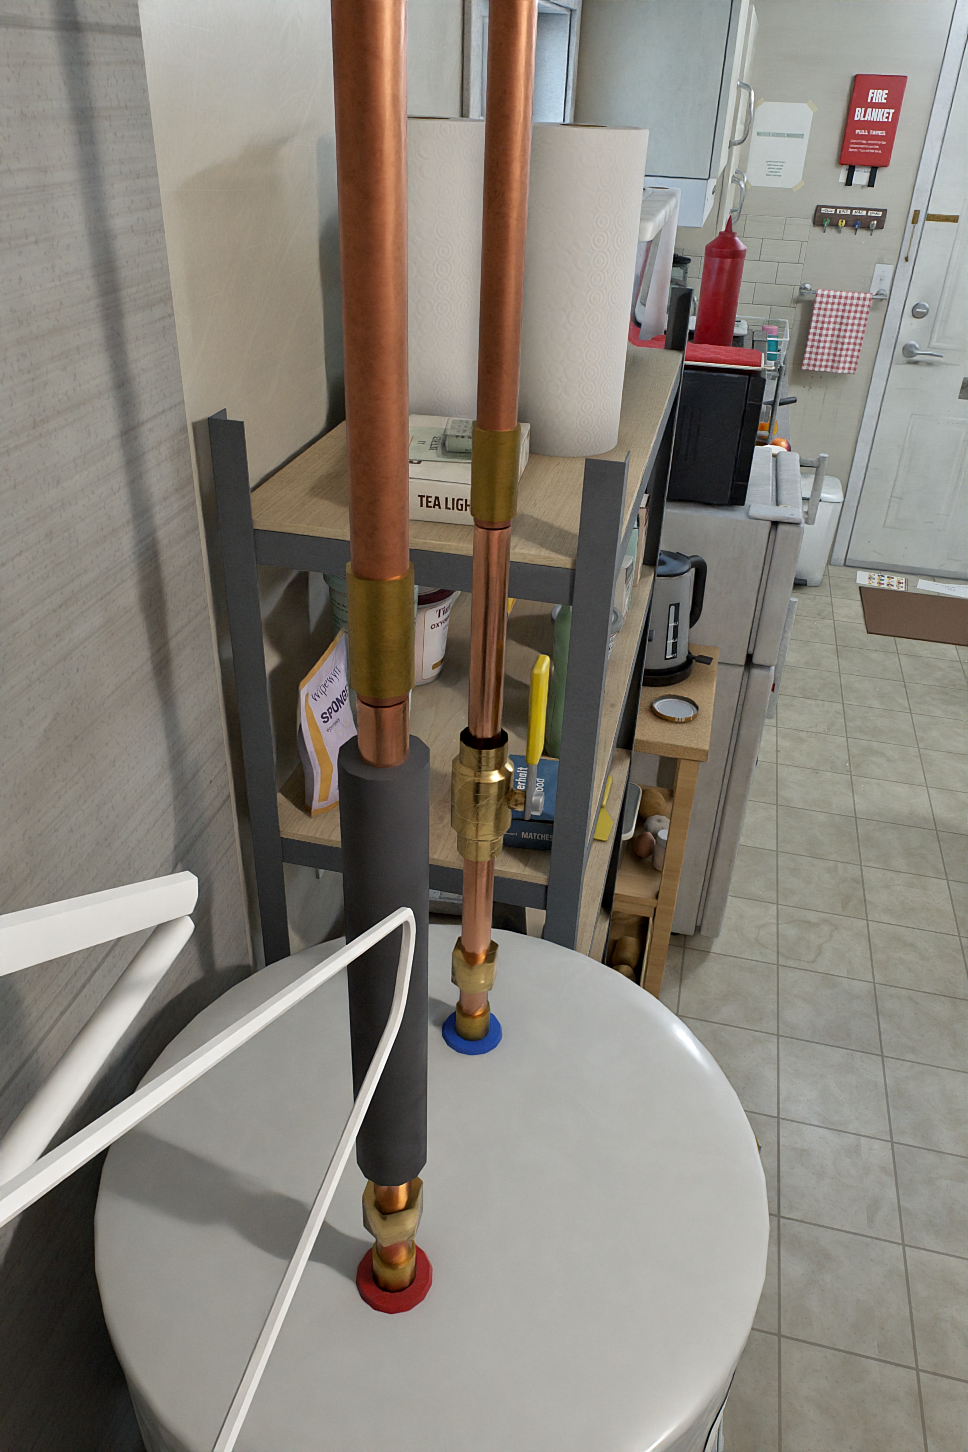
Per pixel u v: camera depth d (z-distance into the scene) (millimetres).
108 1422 946
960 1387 1744
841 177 3957
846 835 3020
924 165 3868
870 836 3020
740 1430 1676
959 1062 2328
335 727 1013
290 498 894
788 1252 1935
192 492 837
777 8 3740
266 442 967
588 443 1016
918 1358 1781
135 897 220
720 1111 763
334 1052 790
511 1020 824
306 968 865
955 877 2876
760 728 2251
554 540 835
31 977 718
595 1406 588
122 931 216
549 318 954
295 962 876
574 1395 593
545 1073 781
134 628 782
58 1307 824
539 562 813
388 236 327
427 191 915
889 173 3916
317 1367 600
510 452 560
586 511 780
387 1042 213
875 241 4040
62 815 725
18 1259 756
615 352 984
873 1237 1966
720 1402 660
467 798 672
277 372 968
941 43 3685
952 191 3900
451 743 1162
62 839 730
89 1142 97
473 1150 721
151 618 804
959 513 4485
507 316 524
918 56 3718
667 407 1240
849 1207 2017
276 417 980
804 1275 1898
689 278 4249
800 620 4222
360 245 328
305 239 984
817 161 3949
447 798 1074
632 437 1082
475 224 949
